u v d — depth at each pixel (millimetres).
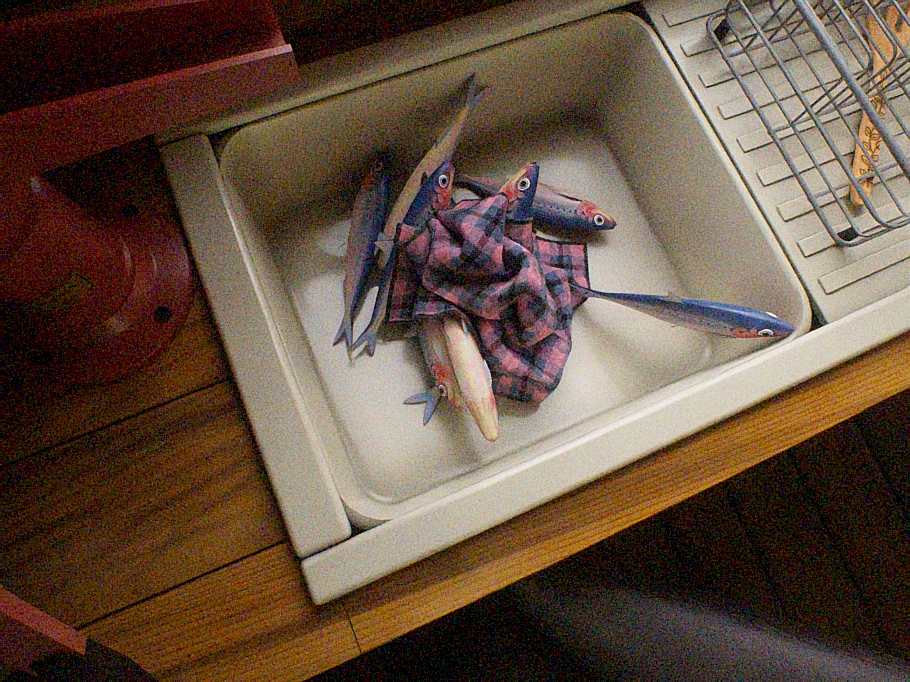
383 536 439
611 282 708
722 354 659
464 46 554
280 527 451
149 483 452
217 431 465
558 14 569
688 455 487
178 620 430
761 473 1378
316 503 441
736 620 640
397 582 447
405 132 651
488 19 560
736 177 557
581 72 681
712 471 485
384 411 652
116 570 435
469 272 574
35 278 359
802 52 565
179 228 504
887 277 540
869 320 511
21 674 405
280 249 689
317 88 529
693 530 1334
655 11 596
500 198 557
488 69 601
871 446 1412
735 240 587
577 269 705
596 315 697
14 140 265
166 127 304
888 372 518
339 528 438
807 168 560
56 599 427
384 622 439
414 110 617
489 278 581
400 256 603
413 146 687
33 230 333
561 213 692
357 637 436
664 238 710
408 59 544
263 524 451
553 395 669
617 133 719
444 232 583
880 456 1407
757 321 537
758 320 537
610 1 579
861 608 1316
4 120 255
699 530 1335
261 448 449
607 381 678
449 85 600
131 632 425
